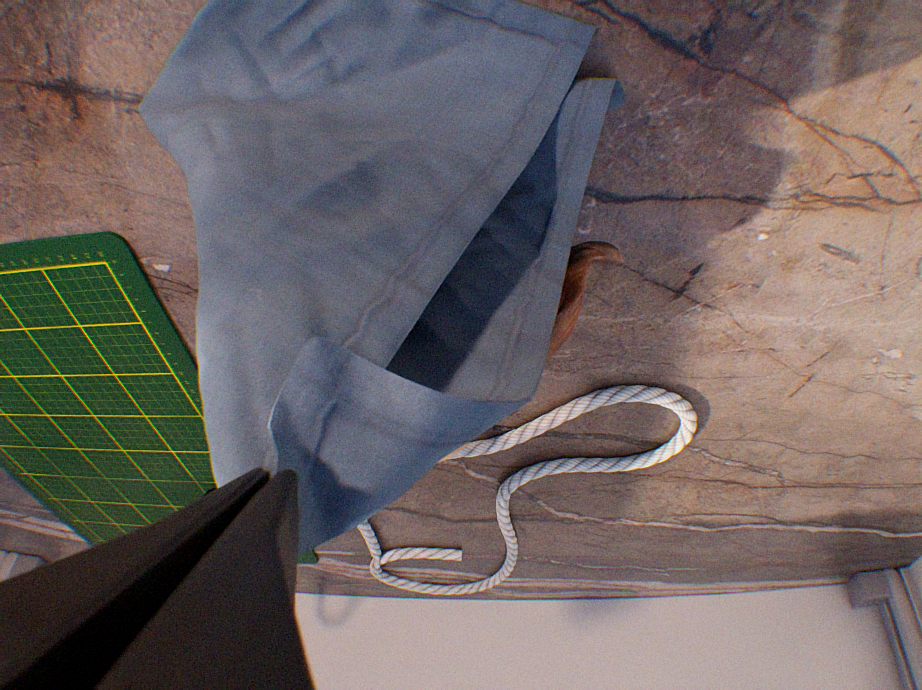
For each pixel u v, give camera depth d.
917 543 0.586
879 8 0.202
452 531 0.555
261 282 0.137
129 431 0.447
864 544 0.580
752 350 0.357
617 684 0.614
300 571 0.653
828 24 0.210
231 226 0.147
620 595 0.680
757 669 0.609
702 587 0.662
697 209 0.283
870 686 0.575
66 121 0.254
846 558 0.608
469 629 0.670
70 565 0.058
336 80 0.235
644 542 0.566
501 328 0.164
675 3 0.212
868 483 0.480
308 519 0.106
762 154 0.258
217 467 0.111
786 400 0.393
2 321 0.356
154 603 0.061
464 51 0.229
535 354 0.150
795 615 0.648
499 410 0.118
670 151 0.261
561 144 0.223
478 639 0.661
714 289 0.321
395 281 0.149
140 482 0.510
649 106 0.245
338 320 0.135
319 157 0.177
